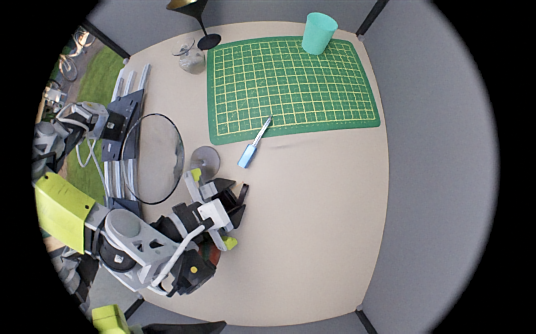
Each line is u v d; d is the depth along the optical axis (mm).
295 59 318
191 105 321
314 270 321
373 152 321
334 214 321
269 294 321
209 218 178
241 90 318
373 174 321
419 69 162
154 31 264
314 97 318
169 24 261
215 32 321
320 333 264
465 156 96
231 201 298
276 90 318
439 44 83
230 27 321
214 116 318
